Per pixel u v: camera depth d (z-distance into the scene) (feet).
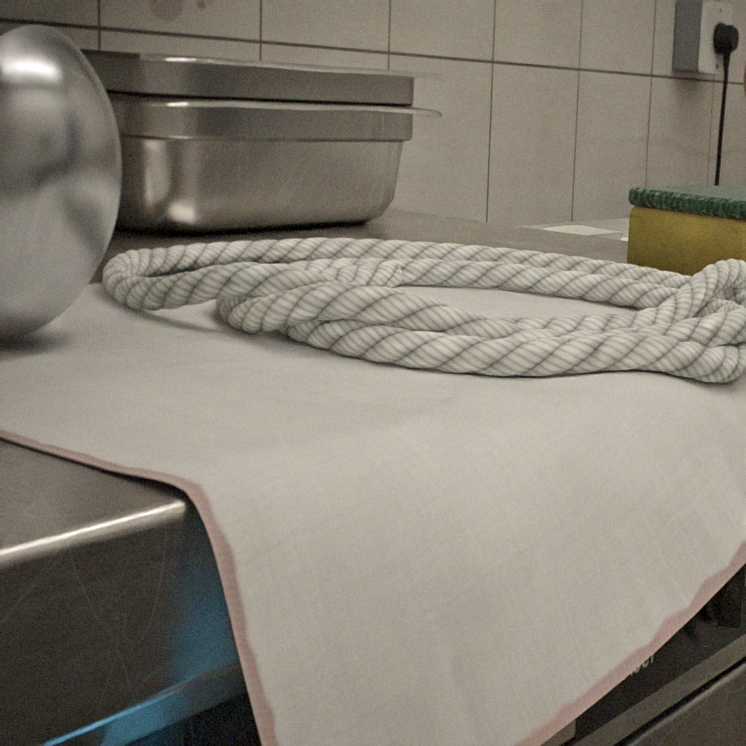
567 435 1.385
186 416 1.309
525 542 1.303
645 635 1.360
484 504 1.287
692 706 1.985
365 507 1.203
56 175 1.447
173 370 1.496
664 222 2.505
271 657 1.114
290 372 1.525
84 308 1.826
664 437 1.424
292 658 1.128
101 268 2.220
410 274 2.194
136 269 2.051
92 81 1.512
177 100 2.507
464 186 5.628
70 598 1.000
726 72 6.863
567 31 6.094
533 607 1.299
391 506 1.222
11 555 0.957
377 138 3.011
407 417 1.342
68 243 1.491
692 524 1.405
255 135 2.707
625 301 2.139
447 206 5.553
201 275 1.724
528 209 6.024
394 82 3.033
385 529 1.210
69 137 1.457
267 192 2.787
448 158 5.518
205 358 1.568
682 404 1.454
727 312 1.738
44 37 1.472
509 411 1.394
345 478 1.203
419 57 5.292
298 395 1.420
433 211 5.483
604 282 2.163
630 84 6.590
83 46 4.042
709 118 7.291
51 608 0.987
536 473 1.336
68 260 1.503
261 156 2.750
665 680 1.898
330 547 1.166
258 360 1.576
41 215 1.444
